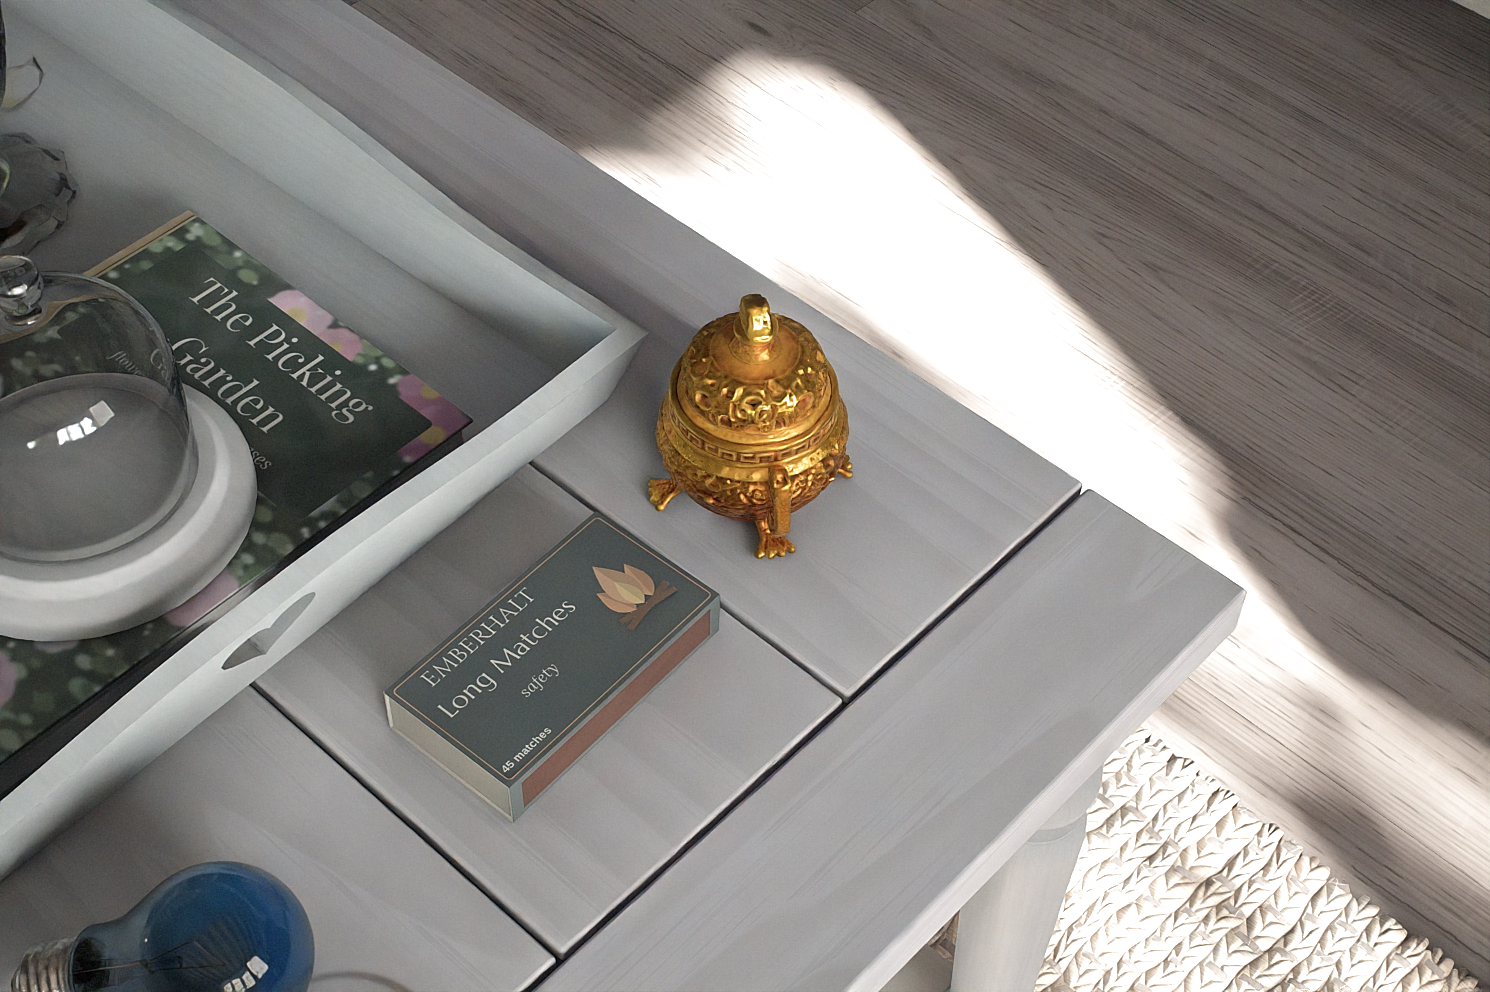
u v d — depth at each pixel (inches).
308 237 37.30
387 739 30.82
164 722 29.59
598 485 34.10
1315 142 70.58
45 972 27.19
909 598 32.71
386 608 32.38
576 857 29.60
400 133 39.68
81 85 39.91
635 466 34.38
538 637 30.98
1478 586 58.34
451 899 29.14
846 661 31.91
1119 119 71.17
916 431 35.00
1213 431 61.95
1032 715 31.32
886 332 64.36
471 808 30.09
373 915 28.96
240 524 31.36
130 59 39.60
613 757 30.70
